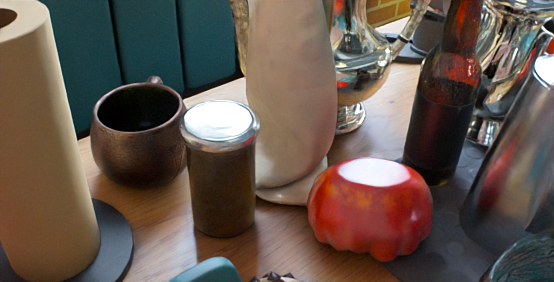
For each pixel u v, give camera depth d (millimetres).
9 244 424
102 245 488
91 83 1047
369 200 466
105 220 514
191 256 496
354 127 664
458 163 615
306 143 551
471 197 514
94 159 546
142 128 615
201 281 218
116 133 508
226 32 1213
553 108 421
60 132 390
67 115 399
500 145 472
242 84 744
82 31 986
